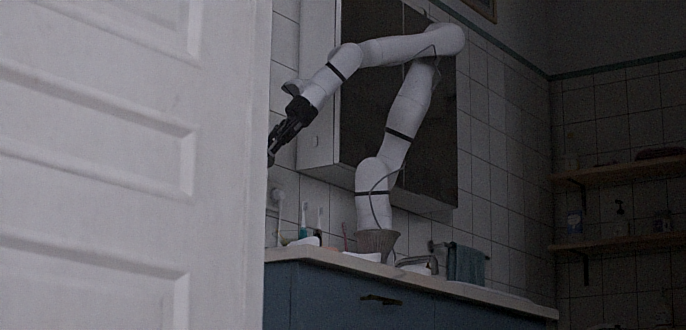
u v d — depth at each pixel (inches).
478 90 166.16
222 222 65.45
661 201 173.23
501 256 165.20
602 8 186.88
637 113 178.95
